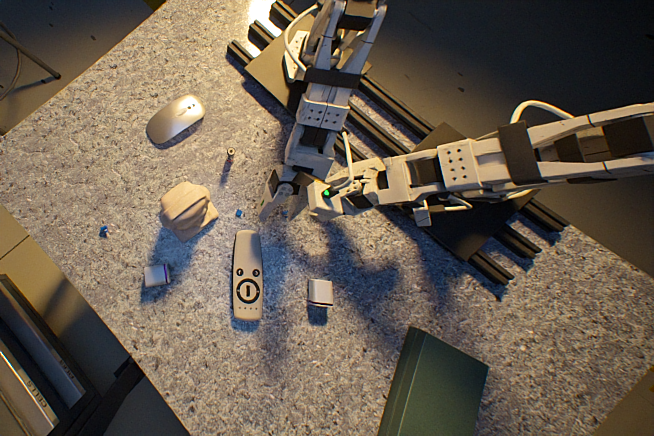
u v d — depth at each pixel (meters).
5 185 0.613
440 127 0.598
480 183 0.395
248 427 0.533
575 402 0.542
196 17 0.678
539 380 0.546
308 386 0.542
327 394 0.540
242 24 0.674
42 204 0.605
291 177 0.477
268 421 0.534
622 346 0.556
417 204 0.486
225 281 0.574
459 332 0.557
